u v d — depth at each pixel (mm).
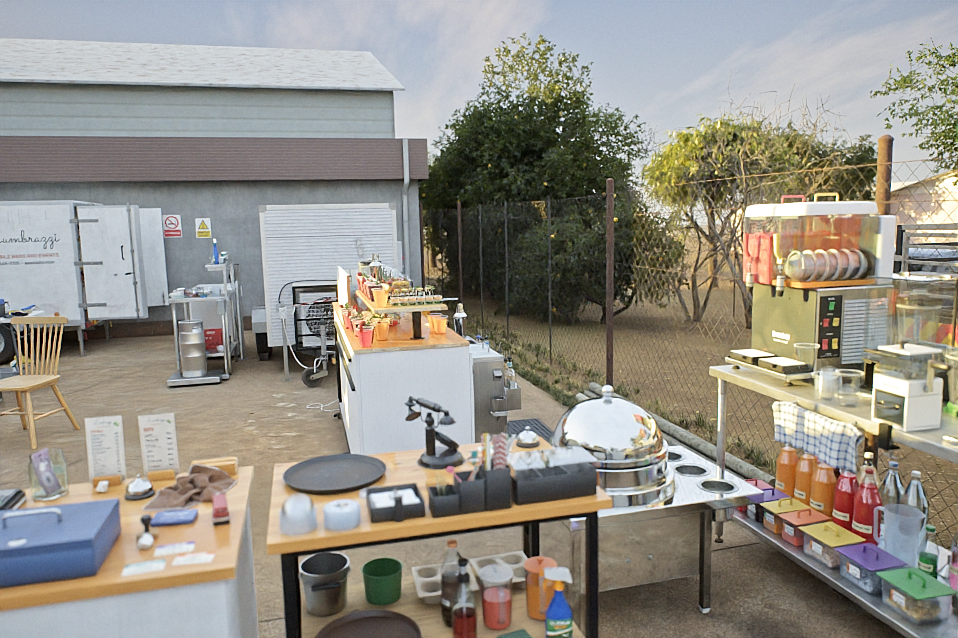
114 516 1798
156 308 10341
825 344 2858
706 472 2958
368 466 2308
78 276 8584
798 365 2875
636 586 2971
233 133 10674
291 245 7270
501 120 12822
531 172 12293
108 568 1663
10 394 6809
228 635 1687
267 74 11426
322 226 7327
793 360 2964
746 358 3089
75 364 8276
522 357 7856
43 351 5457
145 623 1634
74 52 12417
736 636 2600
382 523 1877
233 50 14104
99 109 10178
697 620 2710
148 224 10006
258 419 5706
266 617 2803
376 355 3580
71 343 9852
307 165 10357
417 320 3813
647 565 2670
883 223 2870
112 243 8579
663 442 2794
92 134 10196
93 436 2197
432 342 3704
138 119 10323
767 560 3168
